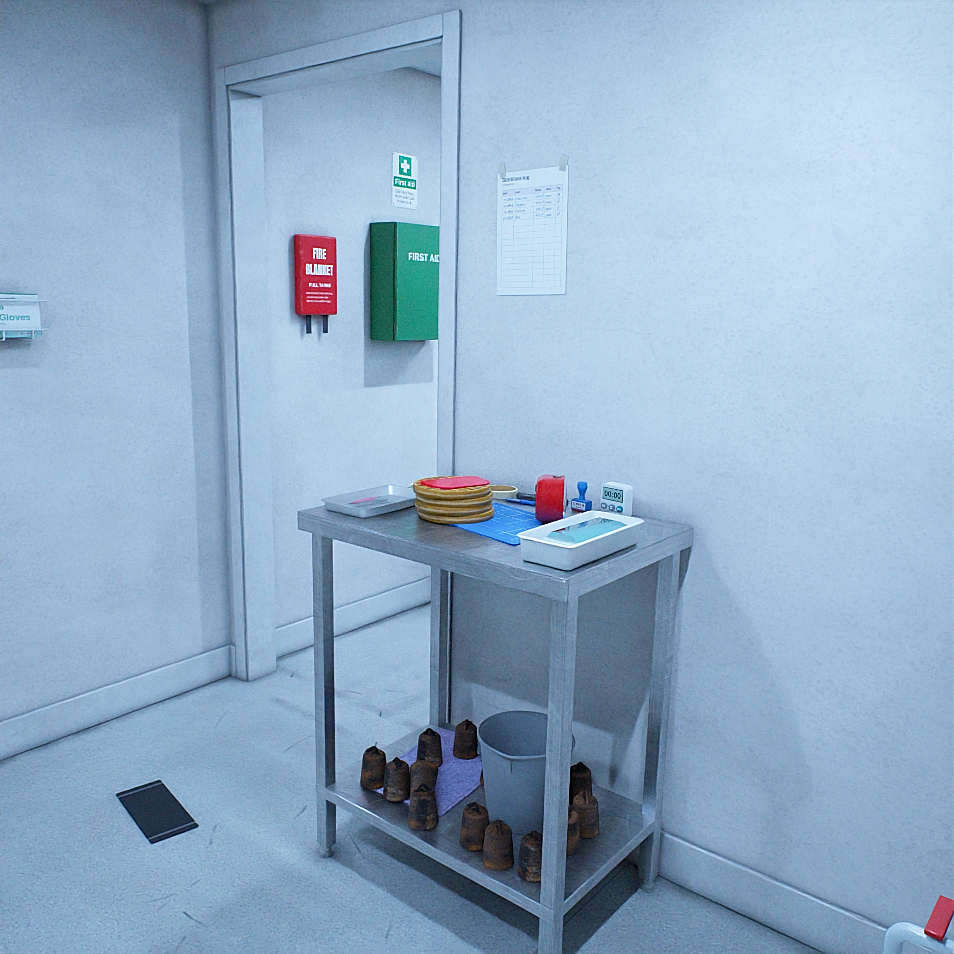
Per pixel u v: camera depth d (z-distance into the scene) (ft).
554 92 6.722
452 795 6.972
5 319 7.860
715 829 6.744
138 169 8.888
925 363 5.353
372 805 6.836
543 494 6.169
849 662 5.907
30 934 6.300
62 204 8.355
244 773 8.482
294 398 10.863
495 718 6.899
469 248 7.459
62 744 8.955
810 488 5.907
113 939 6.268
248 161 9.454
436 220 12.375
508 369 7.378
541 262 7.012
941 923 1.991
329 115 10.656
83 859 7.145
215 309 9.813
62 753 8.780
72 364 8.650
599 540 5.472
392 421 12.268
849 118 5.429
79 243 8.533
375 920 6.514
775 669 6.249
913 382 5.411
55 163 8.252
